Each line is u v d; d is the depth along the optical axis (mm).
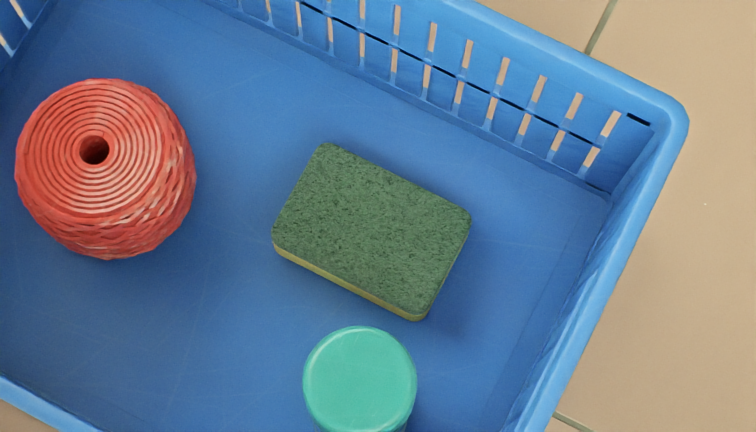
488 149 748
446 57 664
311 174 712
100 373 713
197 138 747
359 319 723
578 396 726
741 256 747
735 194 756
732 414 724
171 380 713
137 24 764
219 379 714
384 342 569
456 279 729
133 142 667
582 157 700
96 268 728
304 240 703
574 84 613
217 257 730
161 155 666
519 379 716
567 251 734
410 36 662
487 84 671
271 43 762
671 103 589
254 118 751
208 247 732
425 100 740
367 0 645
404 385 564
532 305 726
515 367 717
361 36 777
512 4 783
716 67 775
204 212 737
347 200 708
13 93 753
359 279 698
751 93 771
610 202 732
